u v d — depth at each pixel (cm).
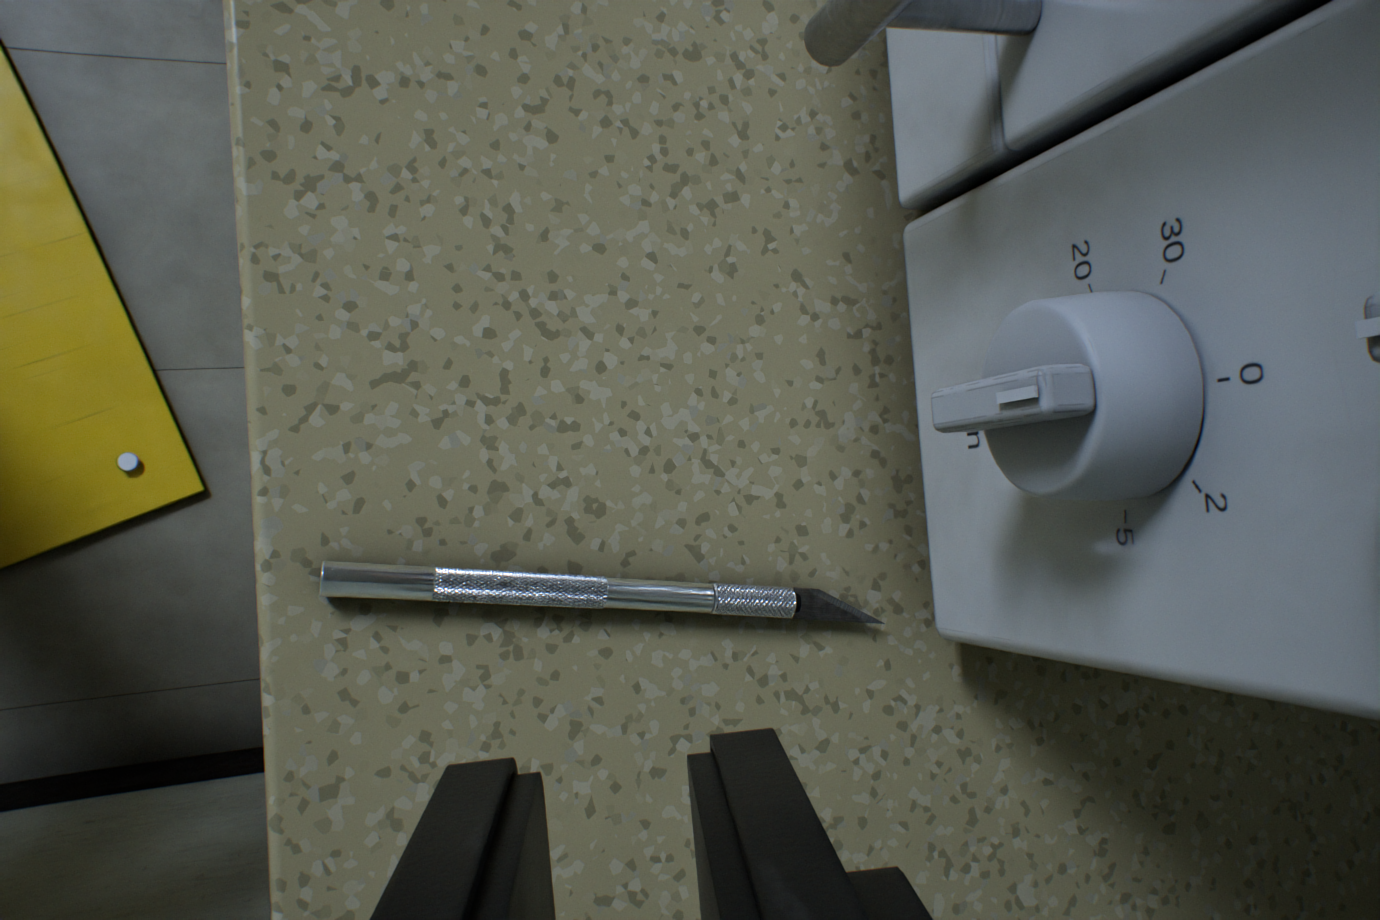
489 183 27.9
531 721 27.3
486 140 27.9
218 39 112.5
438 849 6.9
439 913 6.0
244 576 109.7
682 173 29.5
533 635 27.4
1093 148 22.3
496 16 28.2
